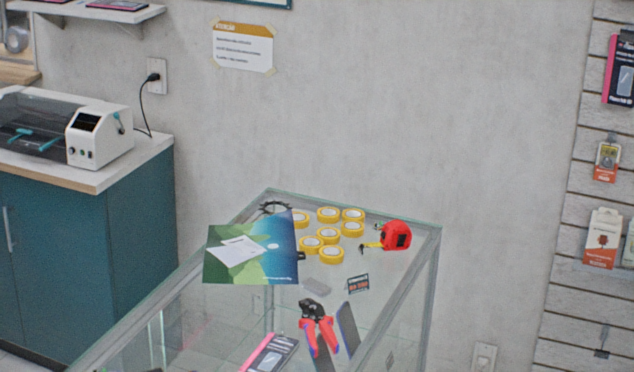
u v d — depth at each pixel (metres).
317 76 2.461
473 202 2.413
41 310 2.751
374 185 2.525
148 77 2.649
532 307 2.464
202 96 2.652
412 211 2.506
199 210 2.836
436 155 2.404
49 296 2.703
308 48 2.437
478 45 2.227
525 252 2.405
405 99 2.376
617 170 2.179
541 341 2.475
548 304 2.418
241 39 2.514
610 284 2.312
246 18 2.481
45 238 2.600
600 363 2.420
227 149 2.692
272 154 2.630
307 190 2.629
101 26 2.709
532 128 2.254
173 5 2.566
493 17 2.180
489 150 2.331
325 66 2.438
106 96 2.813
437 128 2.370
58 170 2.467
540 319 2.469
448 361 2.663
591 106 2.143
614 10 2.021
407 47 2.313
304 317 1.670
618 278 2.294
